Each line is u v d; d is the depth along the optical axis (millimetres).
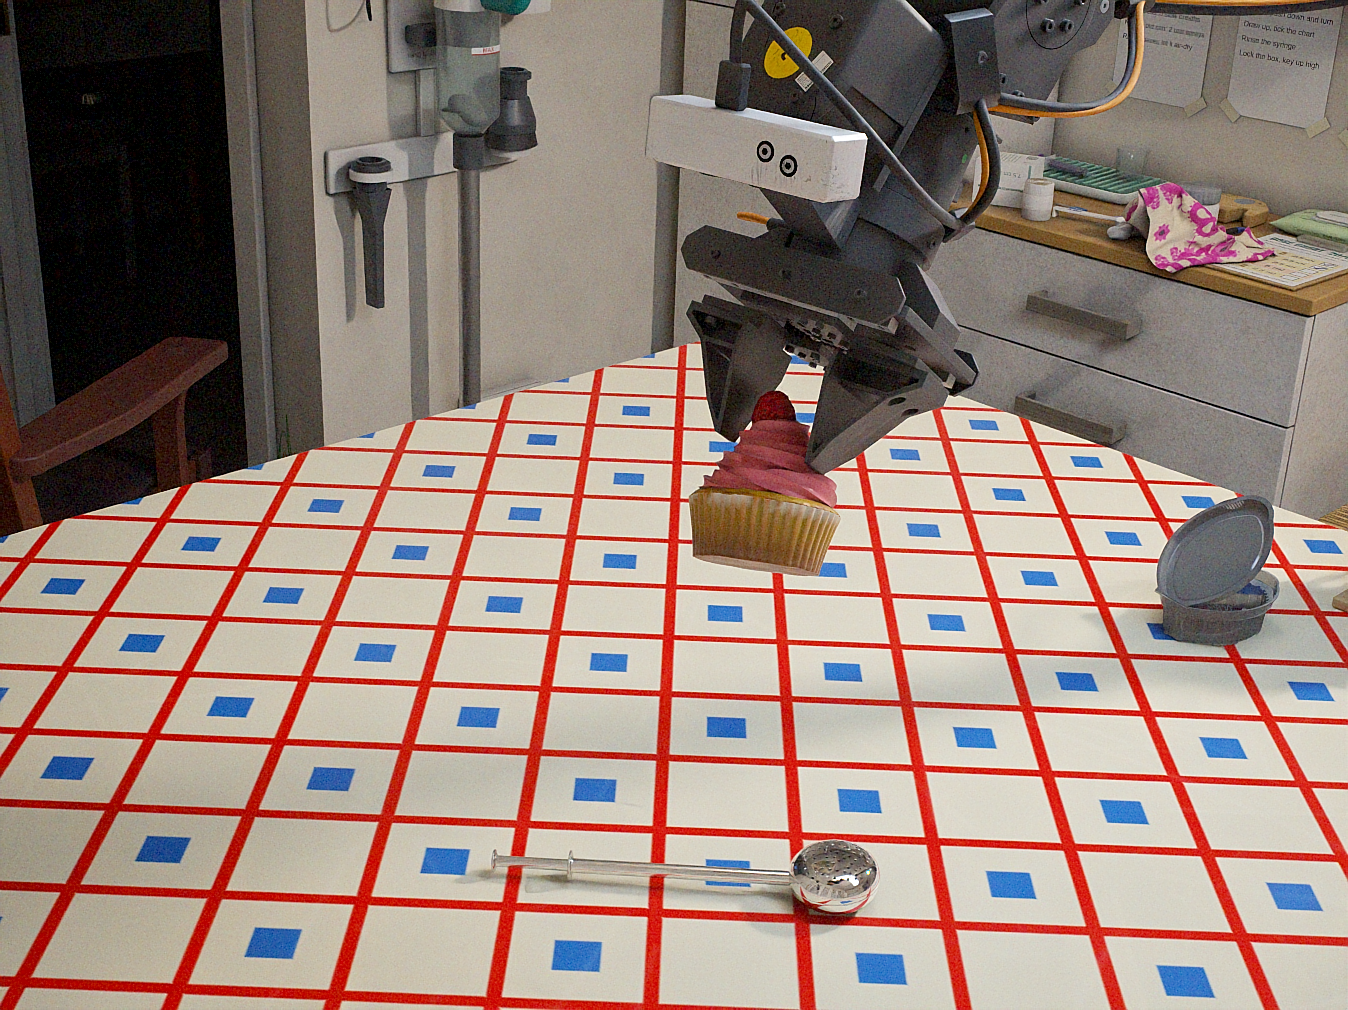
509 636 1267
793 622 1301
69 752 1113
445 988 925
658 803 1085
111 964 933
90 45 4690
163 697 1176
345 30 2515
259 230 2668
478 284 2668
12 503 2202
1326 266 2365
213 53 5074
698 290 3011
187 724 1147
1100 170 2741
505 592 1328
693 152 731
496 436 1599
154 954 942
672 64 2965
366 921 973
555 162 2856
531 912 985
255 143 2618
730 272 787
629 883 1012
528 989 927
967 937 979
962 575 1380
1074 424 2508
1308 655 1283
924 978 946
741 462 793
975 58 767
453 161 2594
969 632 1297
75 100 4658
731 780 1111
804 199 709
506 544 1401
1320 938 989
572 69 2821
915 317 752
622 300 3054
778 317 850
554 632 1275
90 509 2492
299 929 965
